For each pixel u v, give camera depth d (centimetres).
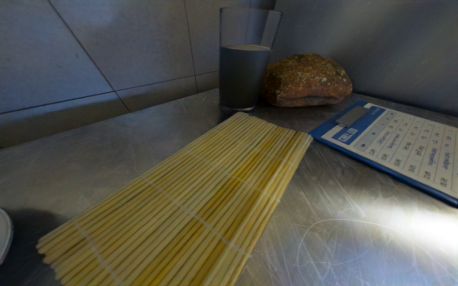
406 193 13.3
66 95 23.2
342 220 11.2
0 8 15.2
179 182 12.2
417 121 23.2
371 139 18.8
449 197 12.8
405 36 25.3
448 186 13.6
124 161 14.6
